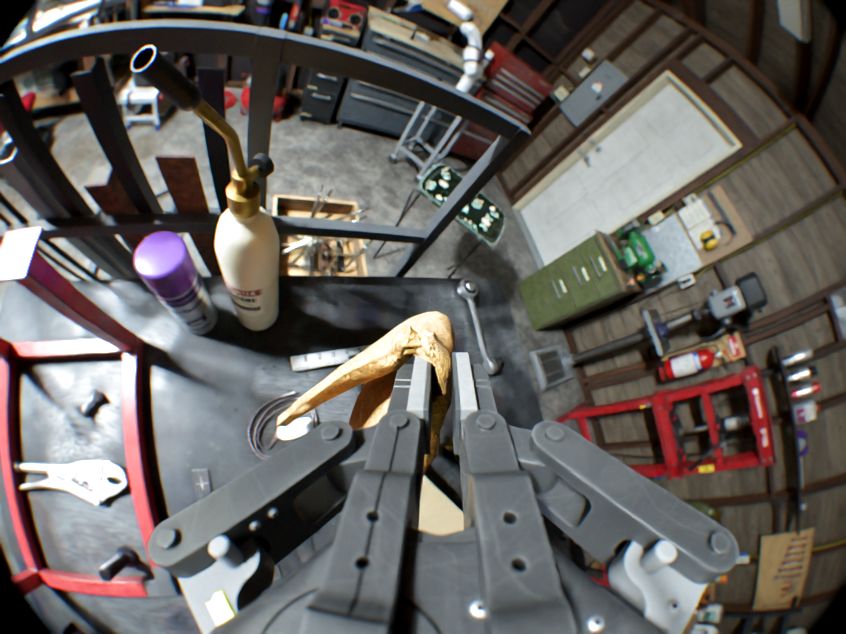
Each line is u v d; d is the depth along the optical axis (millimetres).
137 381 269
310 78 1534
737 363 1225
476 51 1333
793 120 629
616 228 1942
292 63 176
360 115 1959
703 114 1216
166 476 255
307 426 357
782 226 885
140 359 288
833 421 554
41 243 608
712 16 797
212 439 315
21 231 74
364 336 514
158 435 272
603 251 1660
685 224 1457
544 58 2091
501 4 1484
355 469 65
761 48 601
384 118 2048
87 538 134
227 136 132
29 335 175
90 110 106
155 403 286
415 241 530
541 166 2560
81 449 189
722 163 1154
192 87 80
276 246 268
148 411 276
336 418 427
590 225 2239
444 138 1821
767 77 730
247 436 344
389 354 110
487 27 1690
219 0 887
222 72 150
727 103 1031
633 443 1819
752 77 770
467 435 66
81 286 259
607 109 1877
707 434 1307
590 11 1544
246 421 353
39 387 169
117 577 131
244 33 134
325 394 133
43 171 114
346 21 1276
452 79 1807
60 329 219
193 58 1282
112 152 161
